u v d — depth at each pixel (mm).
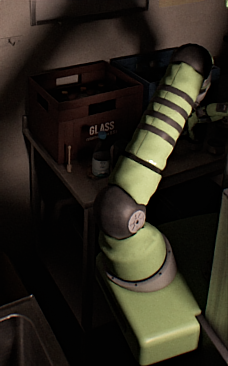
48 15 2046
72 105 1802
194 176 1882
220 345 914
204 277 1077
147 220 2481
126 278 1047
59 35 2110
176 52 1157
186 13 2402
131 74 2066
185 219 1277
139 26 2292
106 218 1007
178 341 950
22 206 2276
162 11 2330
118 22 2231
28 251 2370
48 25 2073
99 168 1655
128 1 2210
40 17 2032
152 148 1045
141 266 1025
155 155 1039
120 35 2257
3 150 2143
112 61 2204
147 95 1972
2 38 1989
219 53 2585
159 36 2364
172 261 1078
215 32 2528
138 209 1010
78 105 1814
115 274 1066
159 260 1047
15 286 2109
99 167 1653
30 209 2302
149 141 1053
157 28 2345
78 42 2164
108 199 1019
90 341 1875
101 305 1963
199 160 1868
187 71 1112
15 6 1980
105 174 1663
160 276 1039
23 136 2170
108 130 1917
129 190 1017
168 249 1094
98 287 2056
